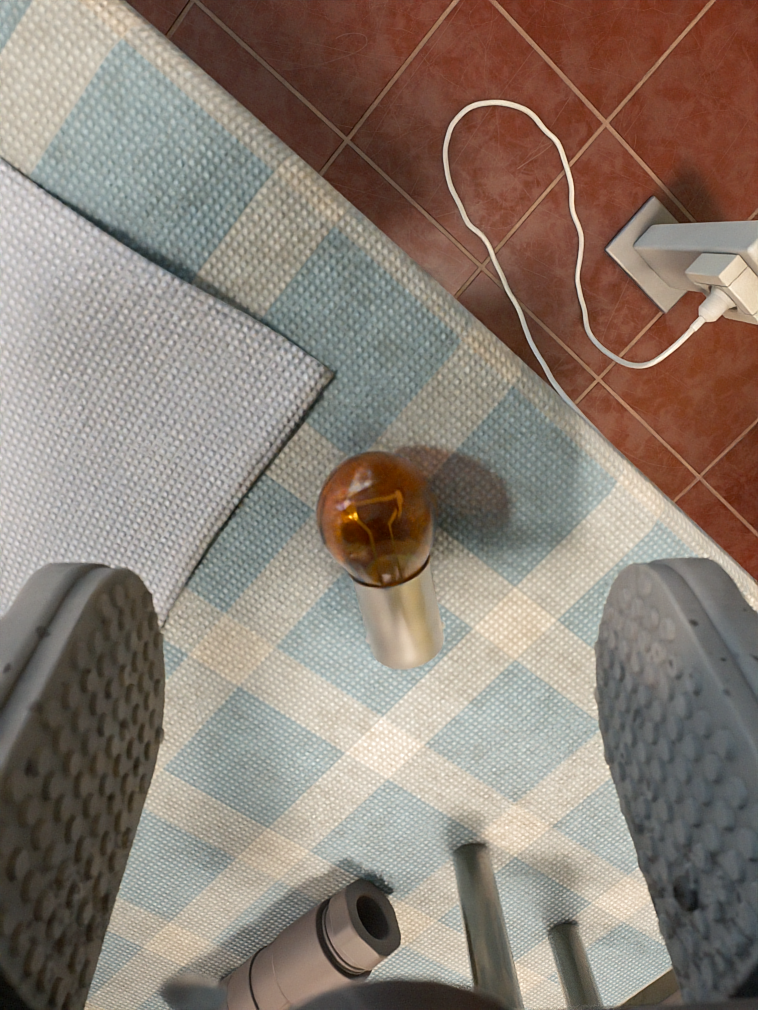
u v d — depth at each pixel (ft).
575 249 3.144
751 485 3.645
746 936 0.206
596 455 0.449
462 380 0.419
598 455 0.449
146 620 0.325
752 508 3.697
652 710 0.277
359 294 0.397
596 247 3.146
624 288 3.222
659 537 0.468
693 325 2.443
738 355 3.374
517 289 3.197
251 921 0.585
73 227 0.365
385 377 0.416
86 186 0.367
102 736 0.267
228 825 0.542
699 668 0.241
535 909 0.601
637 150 2.999
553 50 2.835
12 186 0.361
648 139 2.985
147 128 0.358
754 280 2.275
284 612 0.472
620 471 0.455
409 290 0.402
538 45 2.827
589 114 2.935
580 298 3.193
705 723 0.232
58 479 0.426
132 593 0.300
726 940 0.214
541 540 0.463
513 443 0.436
